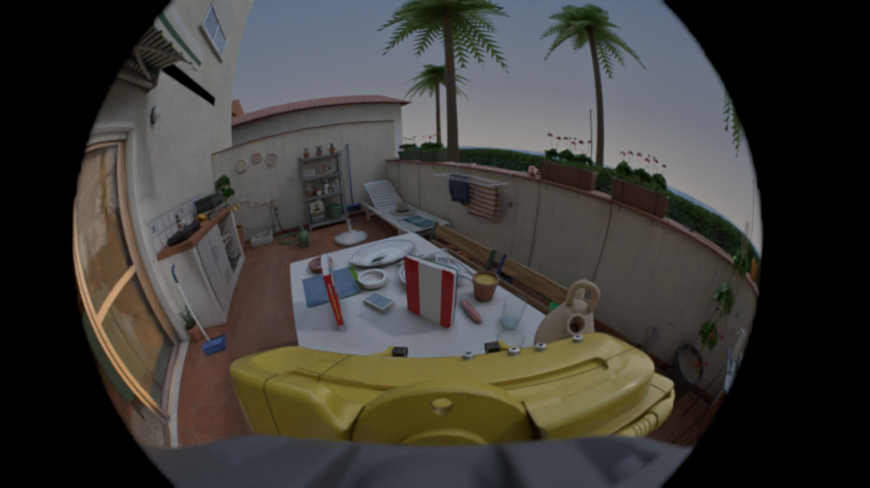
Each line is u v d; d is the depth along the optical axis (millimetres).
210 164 2399
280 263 2636
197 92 1351
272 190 3316
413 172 3448
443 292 618
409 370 94
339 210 3866
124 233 449
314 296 817
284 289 2099
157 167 864
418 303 700
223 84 2282
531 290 1955
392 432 51
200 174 2022
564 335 387
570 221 1481
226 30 1260
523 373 76
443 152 2855
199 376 842
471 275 932
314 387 54
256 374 55
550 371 71
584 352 76
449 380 57
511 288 852
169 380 588
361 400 68
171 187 1212
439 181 2921
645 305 912
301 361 96
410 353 579
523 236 1960
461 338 620
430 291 647
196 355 1014
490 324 662
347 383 81
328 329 660
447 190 2823
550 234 1685
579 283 386
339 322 643
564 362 74
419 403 52
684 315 547
